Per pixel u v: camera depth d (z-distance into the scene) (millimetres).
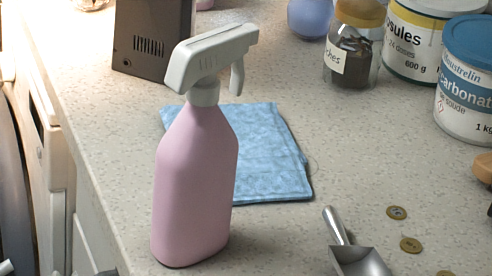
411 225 1112
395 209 1129
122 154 1164
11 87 1614
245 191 1117
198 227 993
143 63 1295
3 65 1520
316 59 1403
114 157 1158
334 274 1030
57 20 1416
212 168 965
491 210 1116
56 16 1425
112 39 1388
